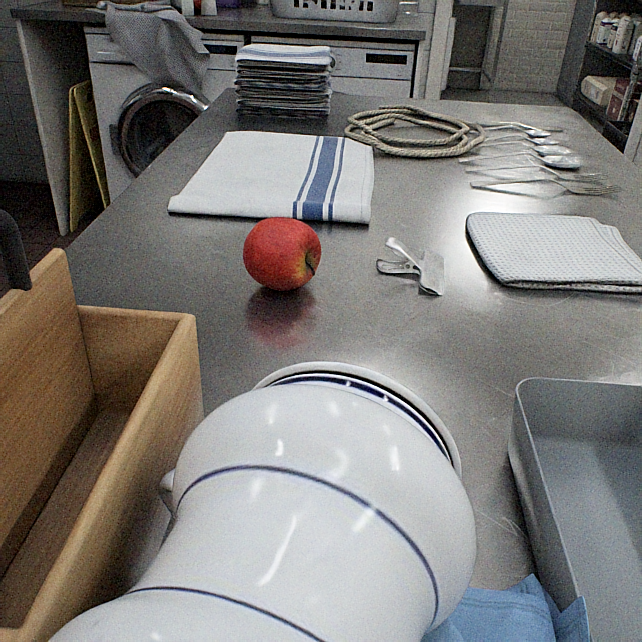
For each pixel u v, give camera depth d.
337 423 0.215
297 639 0.160
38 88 2.399
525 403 0.379
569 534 0.333
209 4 2.235
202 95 2.358
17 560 0.300
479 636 0.262
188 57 2.247
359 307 0.532
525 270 0.584
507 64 5.594
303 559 0.186
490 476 0.370
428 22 2.684
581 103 5.109
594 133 1.058
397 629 0.191
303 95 1.046
